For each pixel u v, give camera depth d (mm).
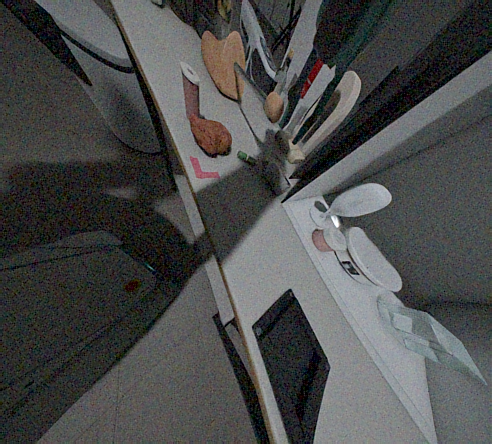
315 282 228
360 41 155
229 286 152
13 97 766
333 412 160
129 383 564
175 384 610
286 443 131
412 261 375
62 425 508
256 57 393
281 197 285
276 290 181
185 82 187
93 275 464
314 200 352
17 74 813
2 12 907
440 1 300
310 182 211
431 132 238
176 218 857
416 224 365
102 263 481
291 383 143
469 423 218
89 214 681
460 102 176
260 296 166
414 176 352
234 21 2825
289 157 368
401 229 380
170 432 580
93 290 453
